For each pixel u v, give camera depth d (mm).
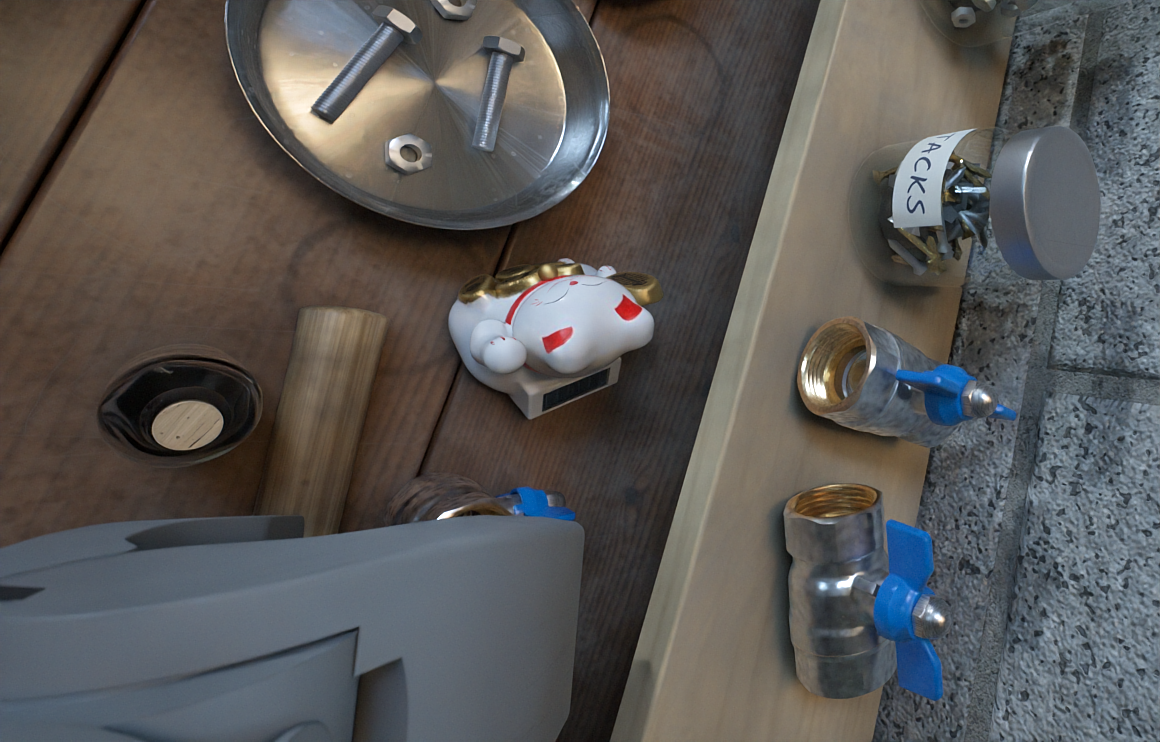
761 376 252
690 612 229
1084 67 352
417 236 332
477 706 154
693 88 448
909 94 317
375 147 309
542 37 364
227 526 172
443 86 330
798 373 260
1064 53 362
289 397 282
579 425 392
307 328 285
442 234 340
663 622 229
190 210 273
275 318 293
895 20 309
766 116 494
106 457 257
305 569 125
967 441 322
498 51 336
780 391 258
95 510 255
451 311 326
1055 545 277
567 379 341
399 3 316
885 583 230
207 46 277
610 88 405
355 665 128
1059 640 264
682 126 442
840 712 284
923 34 325
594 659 399
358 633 130
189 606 109
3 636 99
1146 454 265
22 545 134
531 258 372
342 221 310
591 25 398
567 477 387
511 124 353
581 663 393
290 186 296
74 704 100
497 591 159
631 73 415
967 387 243
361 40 305
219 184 280
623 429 412
